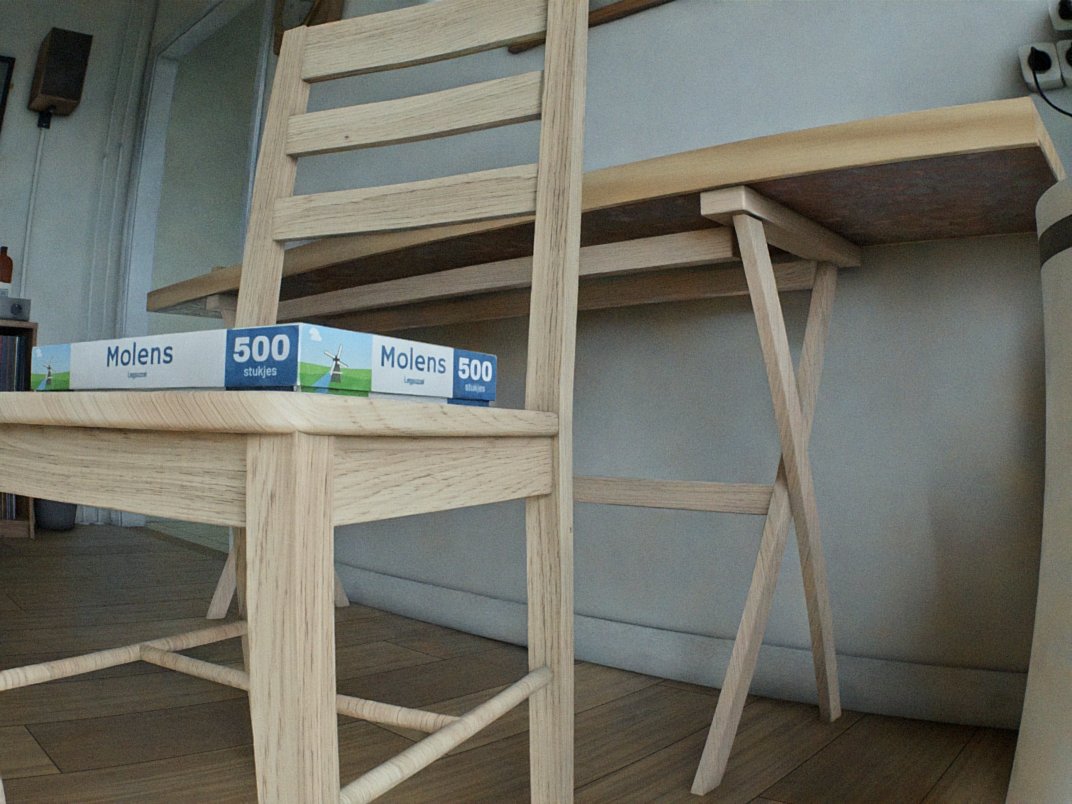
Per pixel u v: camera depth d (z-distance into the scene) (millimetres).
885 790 886
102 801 795
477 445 655
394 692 1346
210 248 3708
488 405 716
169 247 3552
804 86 1323
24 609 1643
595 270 1155
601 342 1601
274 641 429
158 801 825
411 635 1757
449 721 639
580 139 854
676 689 1382
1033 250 1060
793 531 1317
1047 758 412
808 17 1314
